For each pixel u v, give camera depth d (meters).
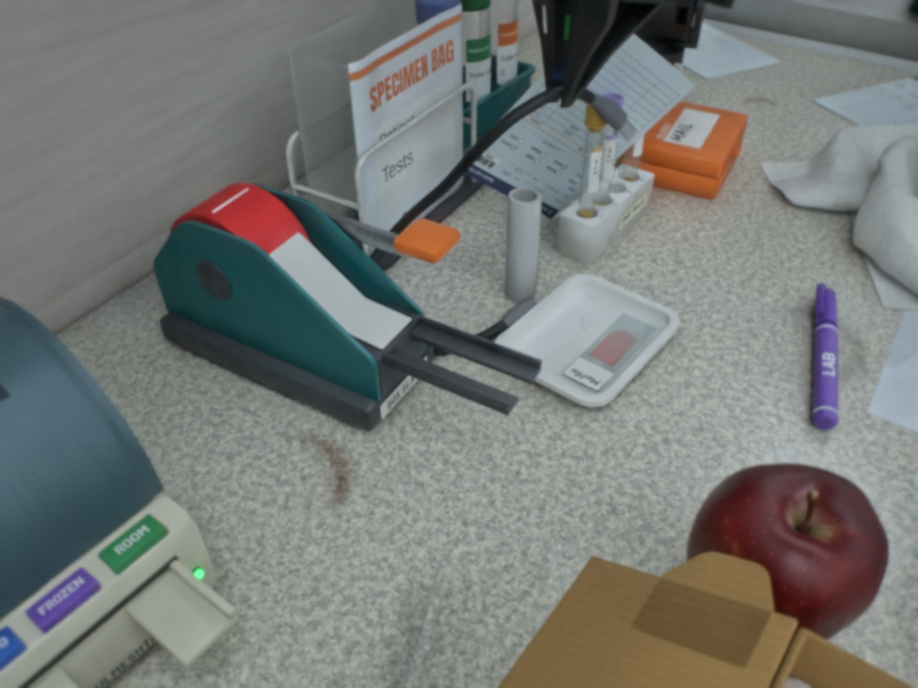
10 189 0.483
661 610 0.271
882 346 0.522
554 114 0.557
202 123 0.591
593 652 0.265
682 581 0.279
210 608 0.336
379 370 0.446
